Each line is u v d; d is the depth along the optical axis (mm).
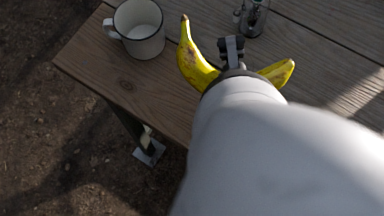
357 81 628
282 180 79
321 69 638
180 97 627
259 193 80
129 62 654
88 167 1397
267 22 675
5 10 1663
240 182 84
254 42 661
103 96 641
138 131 1086
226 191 86
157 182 1370
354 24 668
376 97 617
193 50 419
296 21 675
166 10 691
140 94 632
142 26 676
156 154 1400
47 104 1497
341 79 630
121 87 637
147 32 672
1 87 1528
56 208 1346
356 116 606
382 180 79
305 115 94
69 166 1398
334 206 75
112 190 1364
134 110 621
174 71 645
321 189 76
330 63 642
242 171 85
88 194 1363
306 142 84
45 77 1540
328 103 616
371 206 75
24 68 1558
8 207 1355
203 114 218
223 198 86
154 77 642
